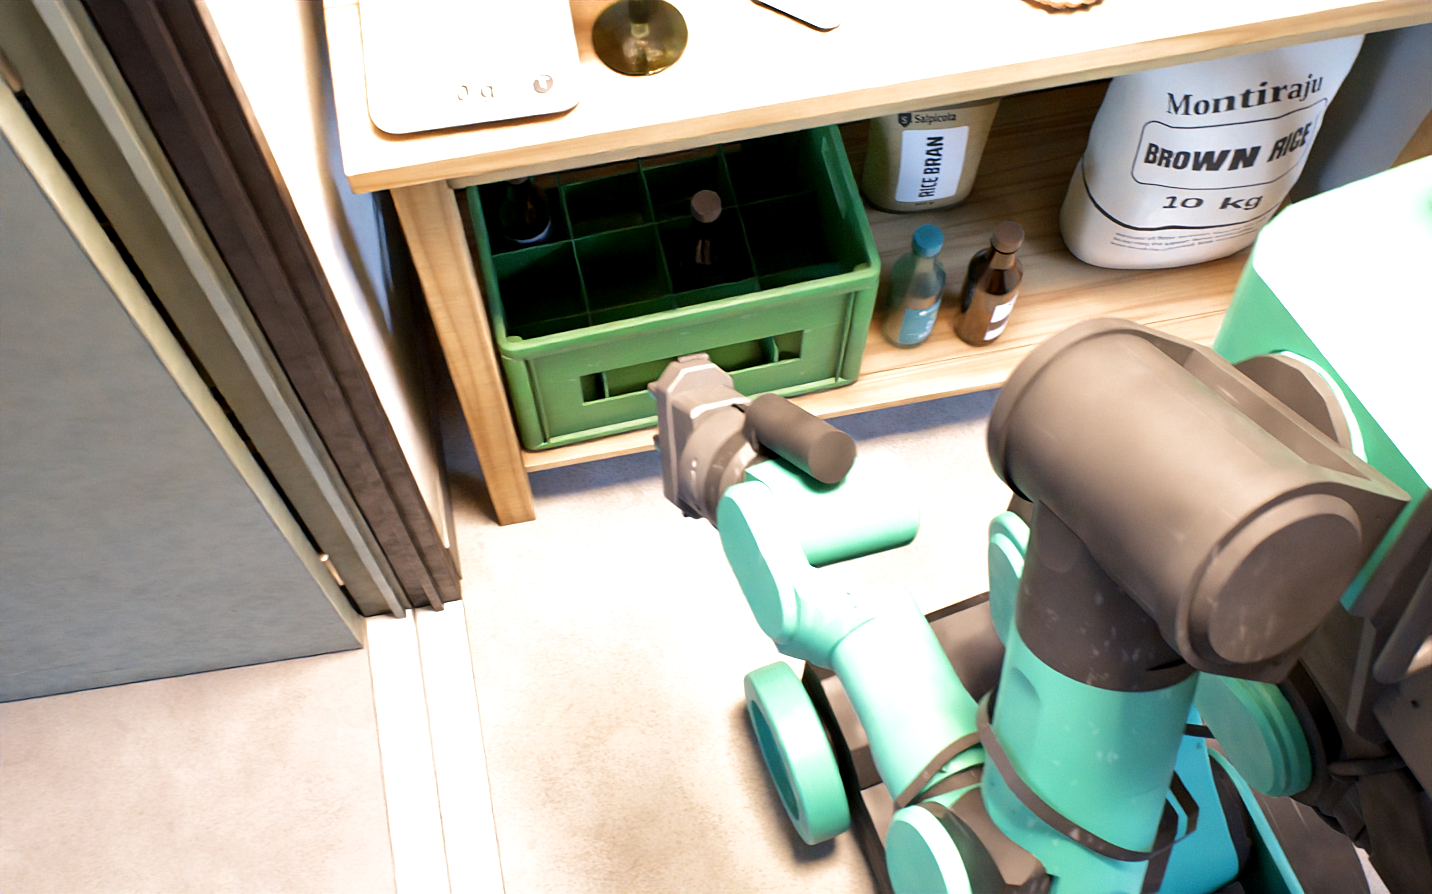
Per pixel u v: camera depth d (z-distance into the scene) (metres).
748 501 1.017
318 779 1.886
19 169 0.974
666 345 1.701
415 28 1.243
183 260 1.170
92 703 1.927
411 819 1.862
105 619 1.716
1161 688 0.733
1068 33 1.251
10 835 1.867
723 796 1.868
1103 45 1.246
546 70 1.225
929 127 1.842
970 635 1.740
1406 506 0.693
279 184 1.116
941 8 1.262
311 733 1.907
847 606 0.978
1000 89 1.333
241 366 1.331
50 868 1.852
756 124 1.254
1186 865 1.497
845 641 0.982
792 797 1.824
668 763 1.885
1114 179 1.783
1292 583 0.649
